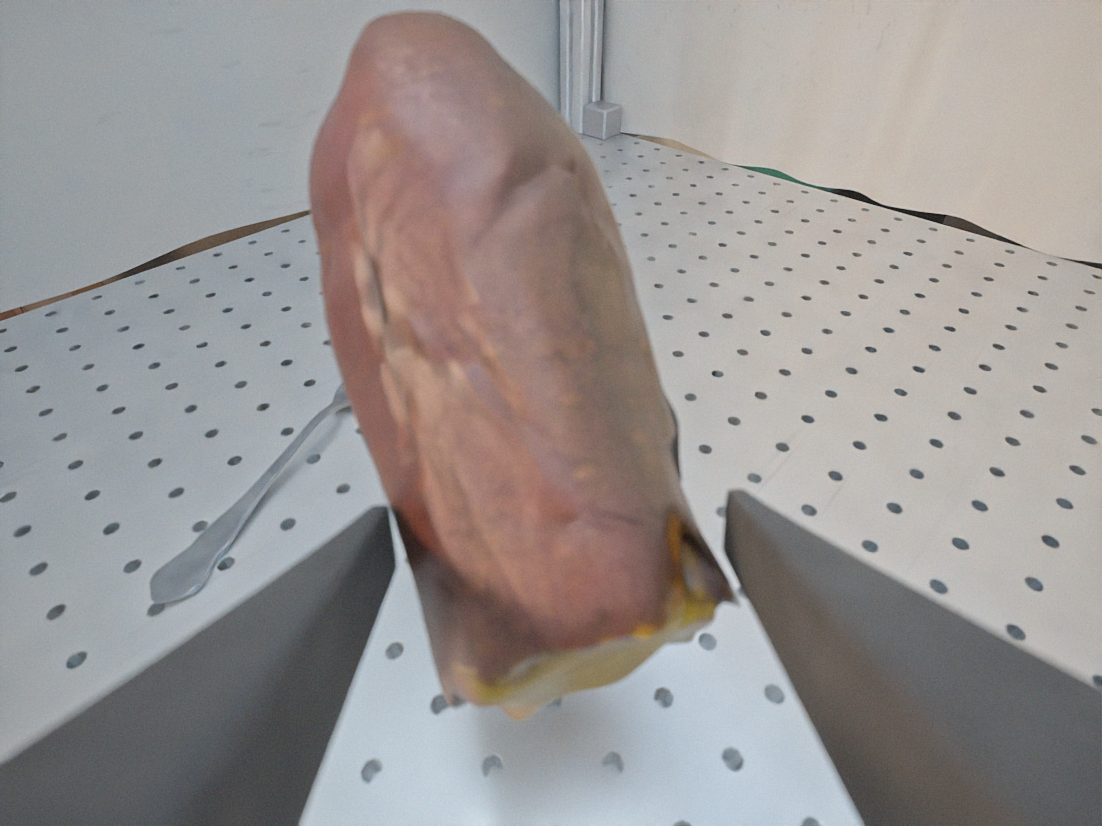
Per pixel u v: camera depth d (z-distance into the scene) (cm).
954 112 39.2
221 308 34.6
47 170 32.7
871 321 33.0
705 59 49.1
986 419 27.0
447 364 9.6
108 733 5.8
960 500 23.5
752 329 32.5
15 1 29.2
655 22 50.6
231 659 6.9
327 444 26.2
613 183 48.2
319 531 22.7
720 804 15.9
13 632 19.7
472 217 9.5
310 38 39.5
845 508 23.3
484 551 9.6
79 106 32.9
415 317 9.5
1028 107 37.0
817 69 43.6
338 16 40.6
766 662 18.8
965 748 5.4
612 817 15.7
